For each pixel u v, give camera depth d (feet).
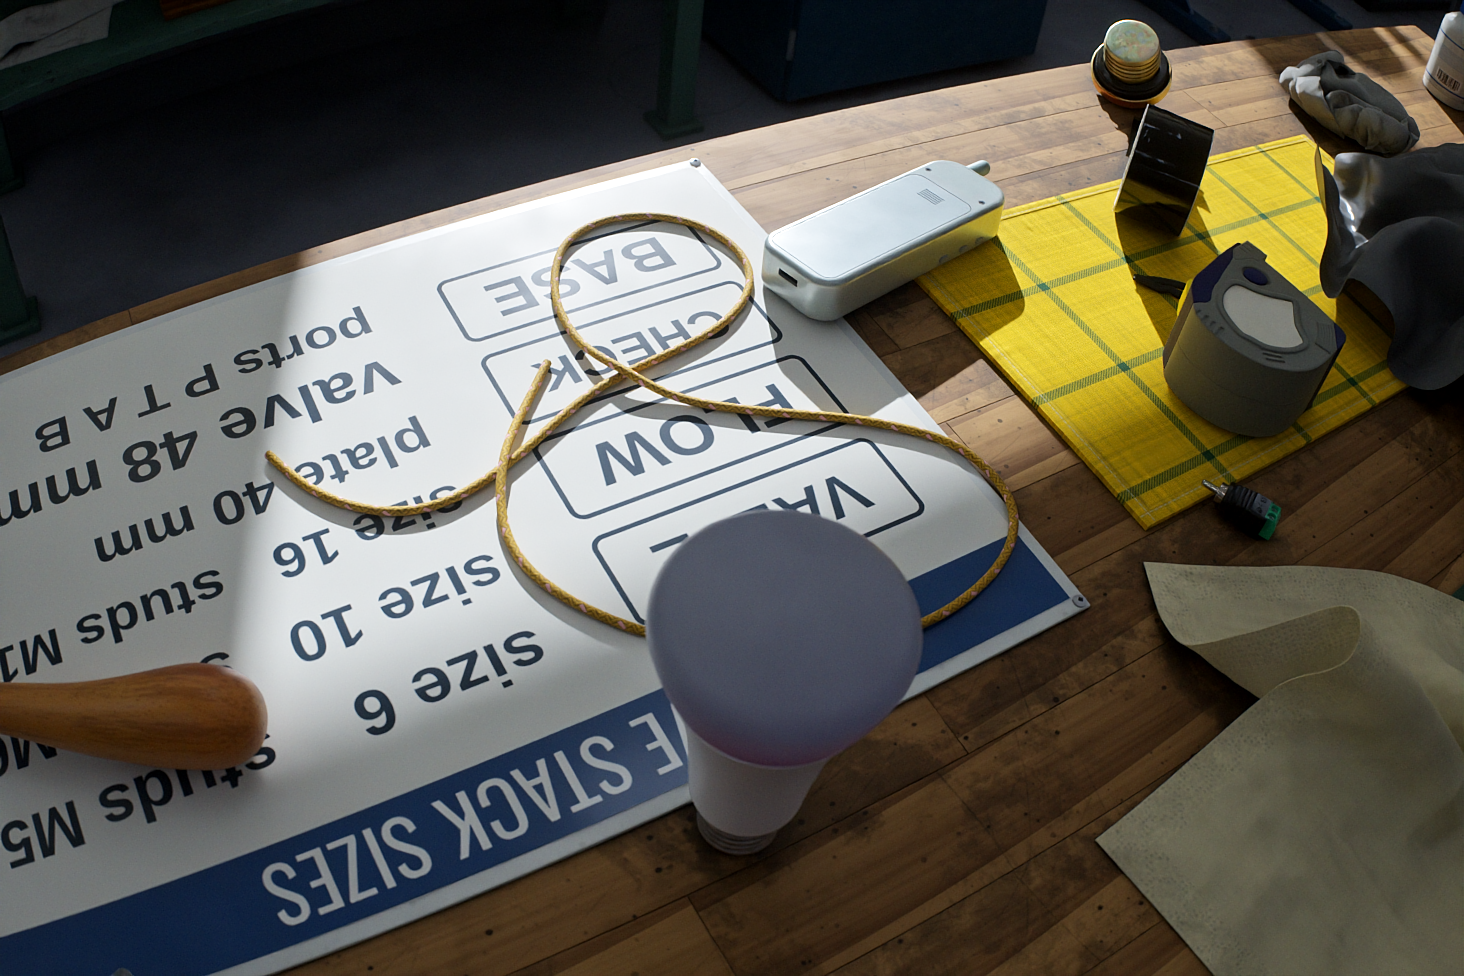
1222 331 1.647
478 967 1.155
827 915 1.226
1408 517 1.669
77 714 1.176
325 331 1.710
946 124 2.213
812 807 1.308
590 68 7.473
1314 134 2.400
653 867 1.247
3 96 4.669
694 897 1.229
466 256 1.838
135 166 6.559
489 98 7.170
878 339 1.802
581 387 1.677
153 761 1.191
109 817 1.197
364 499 1.520
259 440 1.567
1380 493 1.696
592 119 7.086
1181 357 1.721
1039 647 1.469
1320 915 1.226
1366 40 2.838
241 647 1.361
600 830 1.263
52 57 4.888
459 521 1.511
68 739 1.179
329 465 1.550
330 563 1.451
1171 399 1.765
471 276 1.809
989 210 1.901
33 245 6.054
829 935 1.212
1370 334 1.934
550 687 1.370
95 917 1.116
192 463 1.532
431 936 1.171
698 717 0.929
